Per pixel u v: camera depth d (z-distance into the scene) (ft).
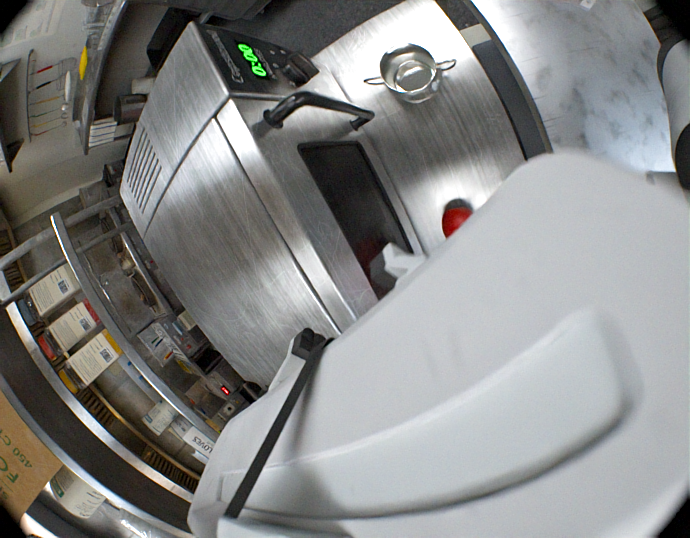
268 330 0.984
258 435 0.237
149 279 5.973
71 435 0.793
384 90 1.138
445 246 0.176
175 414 1.770
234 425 0.331
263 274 0.797
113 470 0.968
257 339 1.082
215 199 0.715
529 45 0.709
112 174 5.914
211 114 0.550
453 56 0.871
